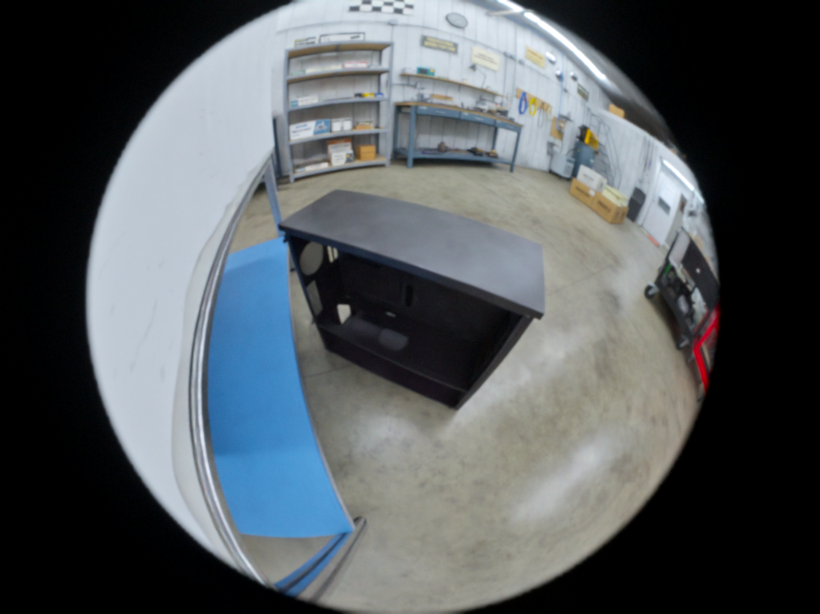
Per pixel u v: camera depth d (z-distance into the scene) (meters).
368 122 2.268
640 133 1.694
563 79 1.987
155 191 0.071
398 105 2.277
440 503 0.507
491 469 0.582
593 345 0.921
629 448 0.475
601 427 0.612
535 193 2.479
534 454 0.599
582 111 2.721
